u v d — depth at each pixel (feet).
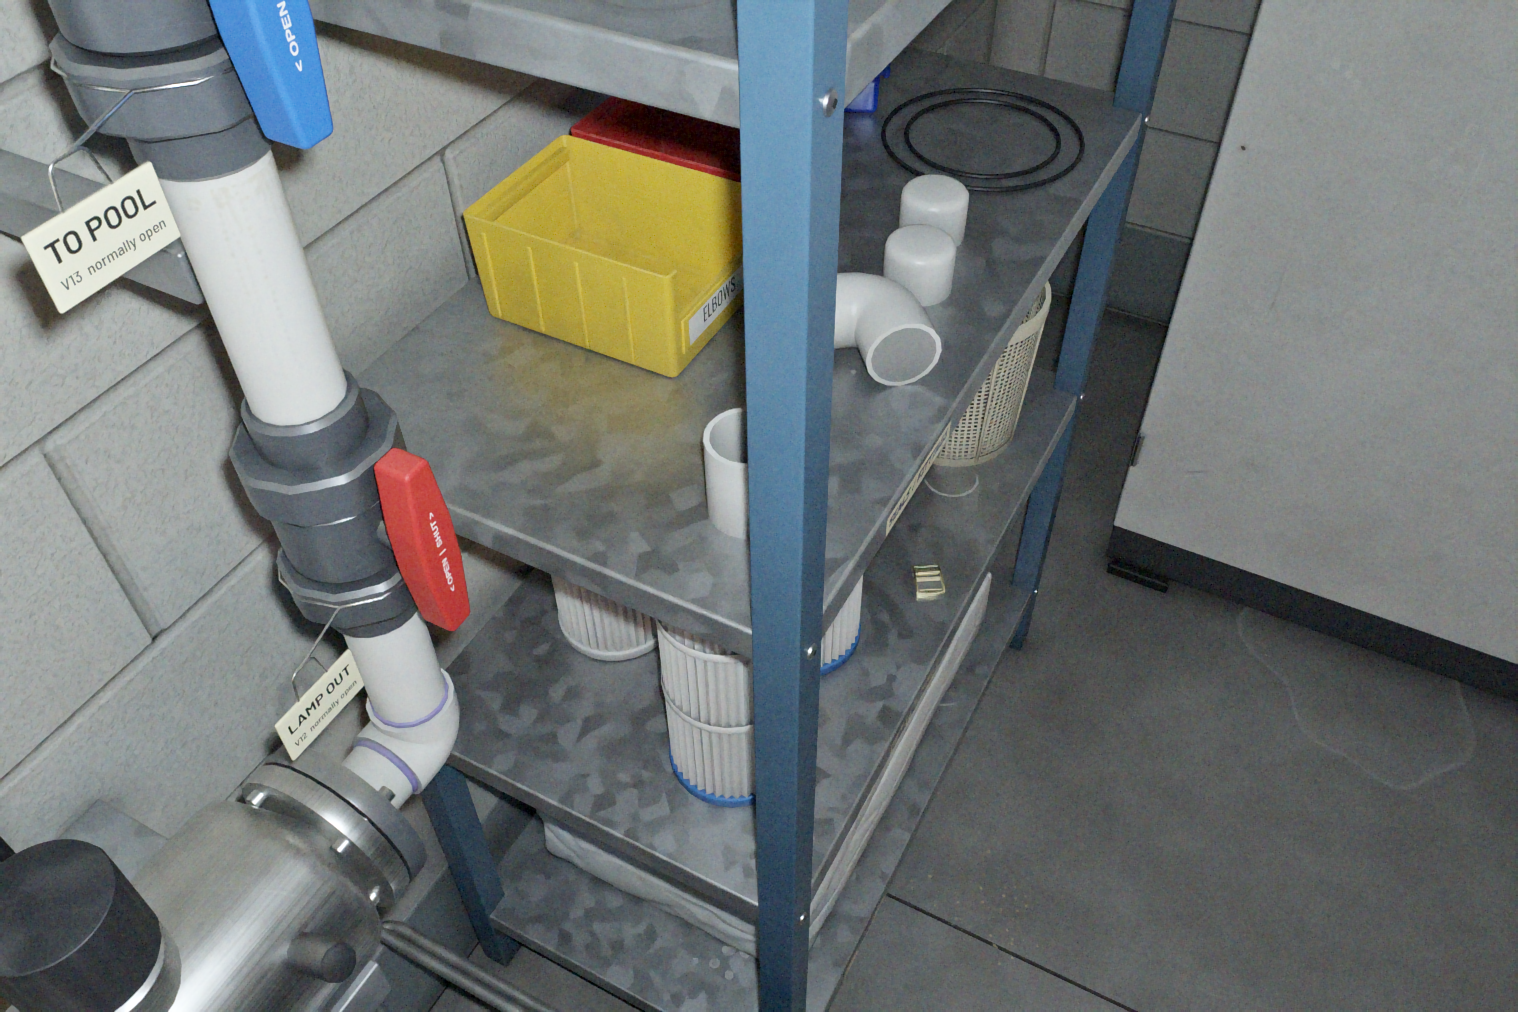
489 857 4.584
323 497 2.070
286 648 3.403
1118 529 6.397
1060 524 6.830
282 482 2.054
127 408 2.651
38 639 2.645
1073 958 5.090
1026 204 3.707
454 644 4.194
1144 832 5.493
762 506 2.257
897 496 2.845
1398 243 4.572
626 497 2.845
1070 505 6.933
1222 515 5.801
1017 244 3.557
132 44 1.512
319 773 2.479
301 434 2.020
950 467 4.702
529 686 3.998
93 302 2.487
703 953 4.647
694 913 4.592
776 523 2.270
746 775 3.563
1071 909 5.241
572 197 3.500
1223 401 5.389
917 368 3.087
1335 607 6.041
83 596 2.715
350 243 3.092
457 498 2.848
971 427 4.553
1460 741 5.811
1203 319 5.174
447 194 3.364
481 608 4.274
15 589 2.551
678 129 3.781
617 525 2.783
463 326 3.308
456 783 4.162
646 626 4.020
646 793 3.716
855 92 1.784
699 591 2.643
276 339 1.903
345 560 2.211
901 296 3.061
